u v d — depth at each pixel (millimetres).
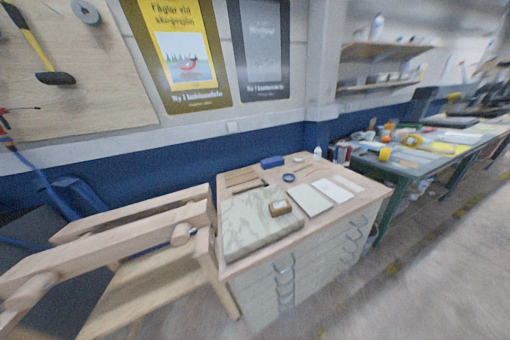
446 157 889
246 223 516
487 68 1789
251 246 447
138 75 712
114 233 530
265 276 524
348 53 1053
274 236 477
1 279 411
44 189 705
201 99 892
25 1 516
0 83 562
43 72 560
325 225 525
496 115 1538
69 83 600
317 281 783
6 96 580
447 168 1724
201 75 843
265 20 863
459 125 1355
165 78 782
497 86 1595
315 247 598
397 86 1574
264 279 527
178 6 696
